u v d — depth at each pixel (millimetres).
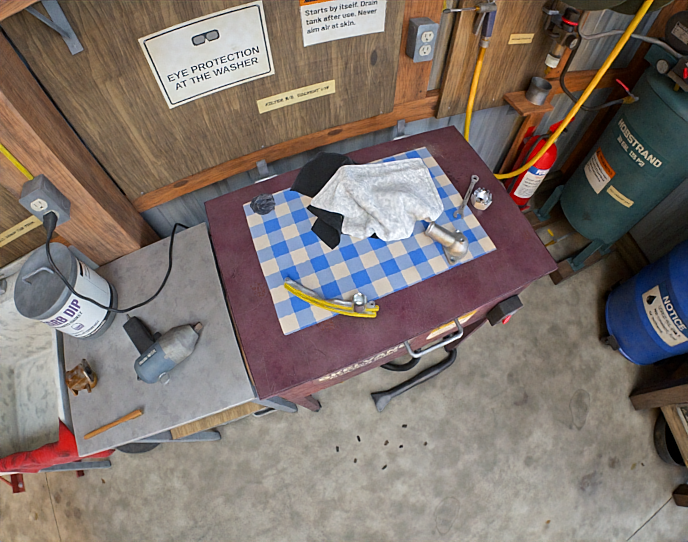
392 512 1276
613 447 1349
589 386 1486
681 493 1155
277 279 741
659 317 1165
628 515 1195
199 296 762
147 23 477
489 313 939
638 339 1313
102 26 437
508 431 1413
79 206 614
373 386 1509
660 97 847
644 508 1199
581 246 1826
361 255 767
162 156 756
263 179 858
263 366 663
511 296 894
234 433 1408
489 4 661
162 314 742
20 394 931
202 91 659
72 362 683
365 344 685
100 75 512
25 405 917
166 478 1303
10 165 448
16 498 1165
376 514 1272
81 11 395
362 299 691
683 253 1052
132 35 481
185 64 586
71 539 1122
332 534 1234
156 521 1214
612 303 1504
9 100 368
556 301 1680
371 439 1410
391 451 1388
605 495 1251
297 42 651
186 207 1012
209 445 1380
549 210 1741
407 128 1115
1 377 883
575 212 1474
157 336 682
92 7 400
